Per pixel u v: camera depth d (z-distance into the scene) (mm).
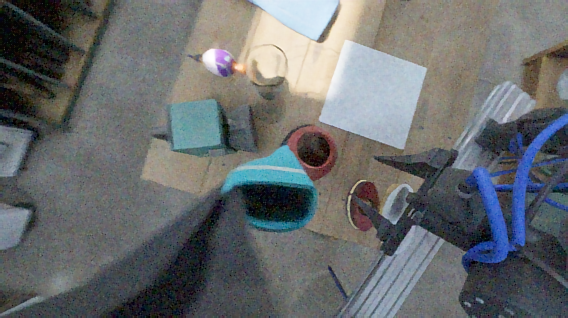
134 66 1228
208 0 444
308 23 439
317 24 439
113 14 1240
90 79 1213
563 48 1150
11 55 1102
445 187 159
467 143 419
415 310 1217
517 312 130
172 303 54
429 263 433
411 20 462
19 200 1158
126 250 1167
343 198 432
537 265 140
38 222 1155
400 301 395
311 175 374
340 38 452
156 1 1256
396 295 395
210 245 74
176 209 1191
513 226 161
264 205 122
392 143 440
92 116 1201
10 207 1062
